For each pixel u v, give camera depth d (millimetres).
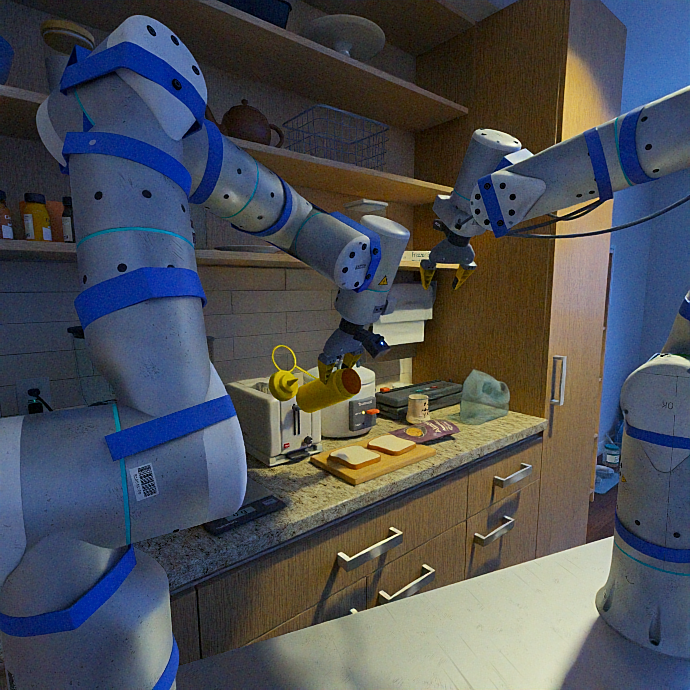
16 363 1086
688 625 623
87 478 317
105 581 336
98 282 372
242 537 823
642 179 638
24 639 316
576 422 1746
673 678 587
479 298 1721
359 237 727
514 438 1412
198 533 837
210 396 395
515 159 814
